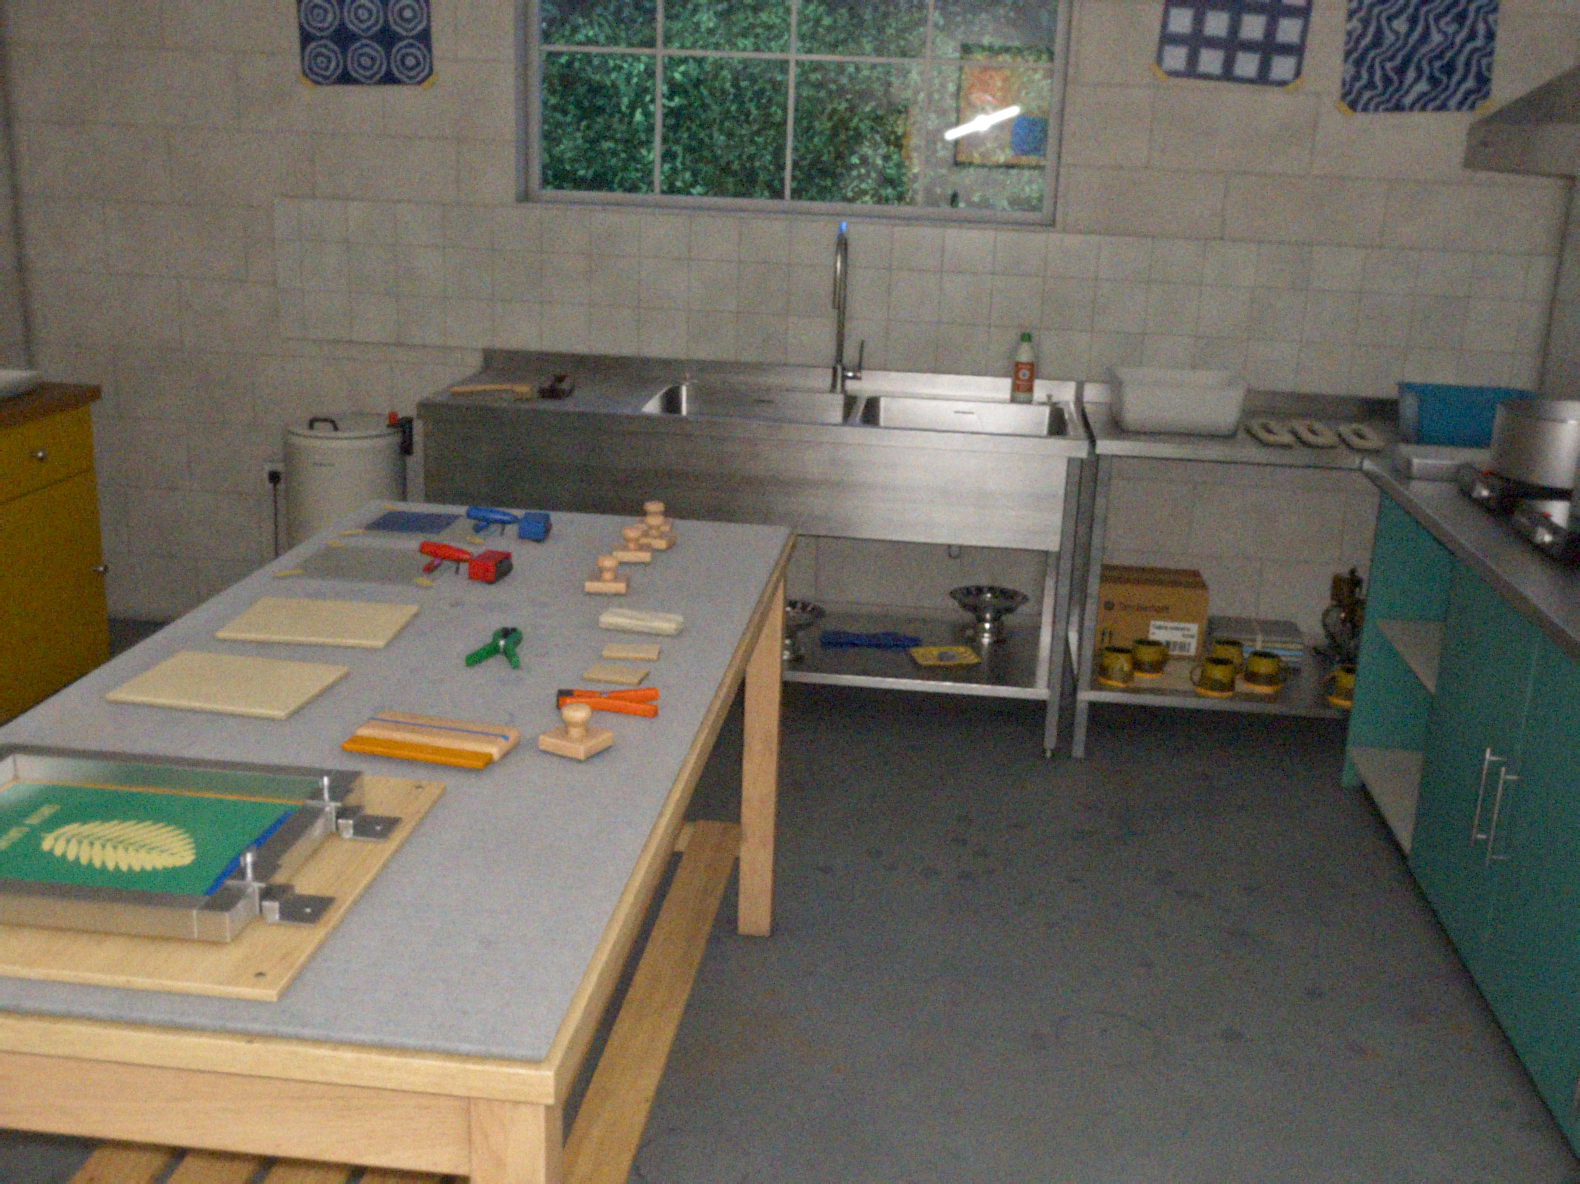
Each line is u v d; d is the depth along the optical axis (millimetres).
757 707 3346
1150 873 3859
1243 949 3515
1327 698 4511
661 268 4901
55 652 4414
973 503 4352
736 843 3347
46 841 1755
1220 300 4751
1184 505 4931
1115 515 4961
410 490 5183
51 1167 2644
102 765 1895
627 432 4401
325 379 5114
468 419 4433
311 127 4906
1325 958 3491
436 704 2252
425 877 1746
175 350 5141
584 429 4412
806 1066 3014
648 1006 2722
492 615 2657
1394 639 4115
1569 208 4573
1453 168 4592
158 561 5342
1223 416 4373
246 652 2431
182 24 4865
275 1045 1447
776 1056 3042
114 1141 2314
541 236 4913
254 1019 1463
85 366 5188
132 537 5329
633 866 1805
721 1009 3195
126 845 1753
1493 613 3232
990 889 3745
